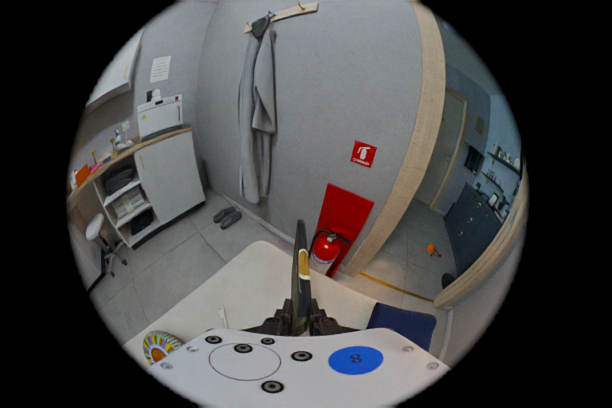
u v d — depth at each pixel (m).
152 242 0.852
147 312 0.348
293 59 0.487
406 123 0.395
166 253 0.828
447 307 0.457
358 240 0.772
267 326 0.064
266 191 0.995
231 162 1.149
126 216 0.599
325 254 0.691
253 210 1.275
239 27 0.444
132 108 0.476
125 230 0.647
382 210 0.602
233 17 0.378
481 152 0.795
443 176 1.552
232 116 0.896
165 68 0.535
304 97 0.575
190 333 0.150
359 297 0.294
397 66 0.288
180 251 0.893
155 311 0.400
